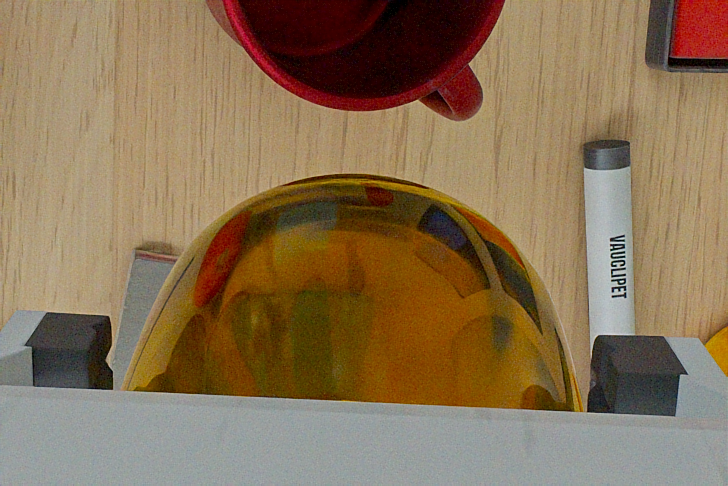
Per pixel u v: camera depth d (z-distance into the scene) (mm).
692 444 126
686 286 487
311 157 445
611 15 455
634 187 473
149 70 427
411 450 124
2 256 431
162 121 432
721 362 486
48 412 133
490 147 458
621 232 457
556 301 477
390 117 448
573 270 476
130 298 436
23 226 431
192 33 427
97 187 433
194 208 441
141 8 422
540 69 455
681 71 449
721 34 450
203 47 429
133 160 433
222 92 434
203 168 438
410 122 450
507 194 463
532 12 449
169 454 124
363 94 363
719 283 490
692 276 486
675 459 123
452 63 364
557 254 473
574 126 462
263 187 444
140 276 435
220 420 131
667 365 169
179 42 427
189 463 122
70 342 176
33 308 438
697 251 484
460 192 459
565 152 464
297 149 444
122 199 435
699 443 126
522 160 461
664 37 446
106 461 122
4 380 171
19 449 125
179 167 437
